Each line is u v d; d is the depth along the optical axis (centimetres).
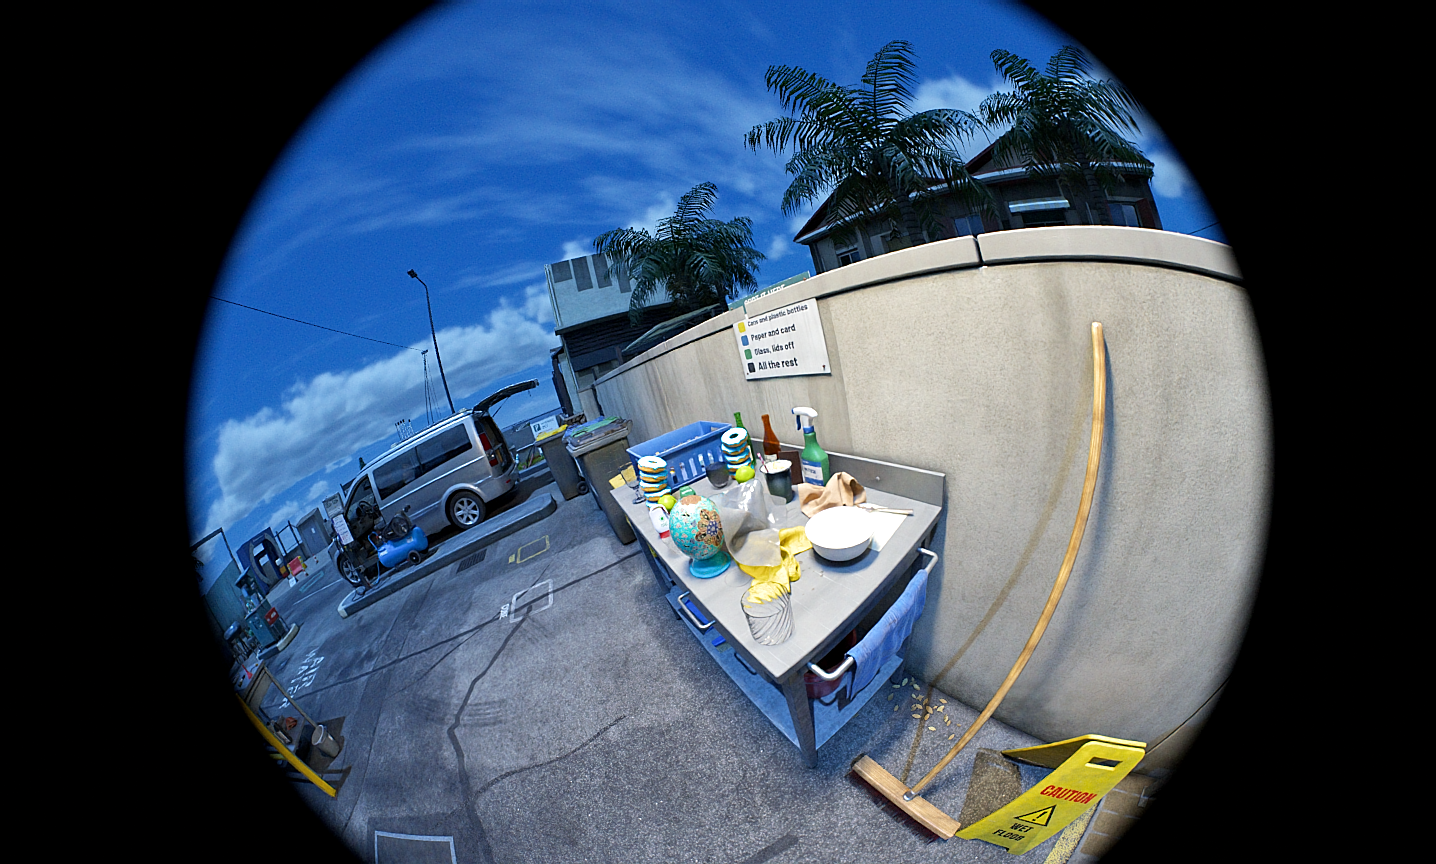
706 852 44.9
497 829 37.0
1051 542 42.4
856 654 42.7
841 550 55.0
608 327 1147.8
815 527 66.7
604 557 248.7
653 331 408.1
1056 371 34.0
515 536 333.7
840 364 79.8
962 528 63.9
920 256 47.6
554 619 179.8
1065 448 36.4
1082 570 35.1
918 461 70.2
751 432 130.9
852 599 50.3
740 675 101.8
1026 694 47.9
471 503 397.3
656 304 1148.0
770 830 51.4
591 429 273.2
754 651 45.5
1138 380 18.6
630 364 235.8
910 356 61.4
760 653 44.8
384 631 157.7
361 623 163.4
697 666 131.5
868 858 31.7
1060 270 25.3
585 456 224.7
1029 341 36.9
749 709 103.7
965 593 66.9
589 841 45.2
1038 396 39.0
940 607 76.0
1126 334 18.3
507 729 93.2
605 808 61.4
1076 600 36.2
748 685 96.7
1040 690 43.4
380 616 181.6
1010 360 41.9
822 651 46.7
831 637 45.6
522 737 90.3
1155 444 17.4
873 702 90.6
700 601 60.6
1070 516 37.5
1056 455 38.6
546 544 295.1
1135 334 16.5
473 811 40.6
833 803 56.3
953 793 41.6
